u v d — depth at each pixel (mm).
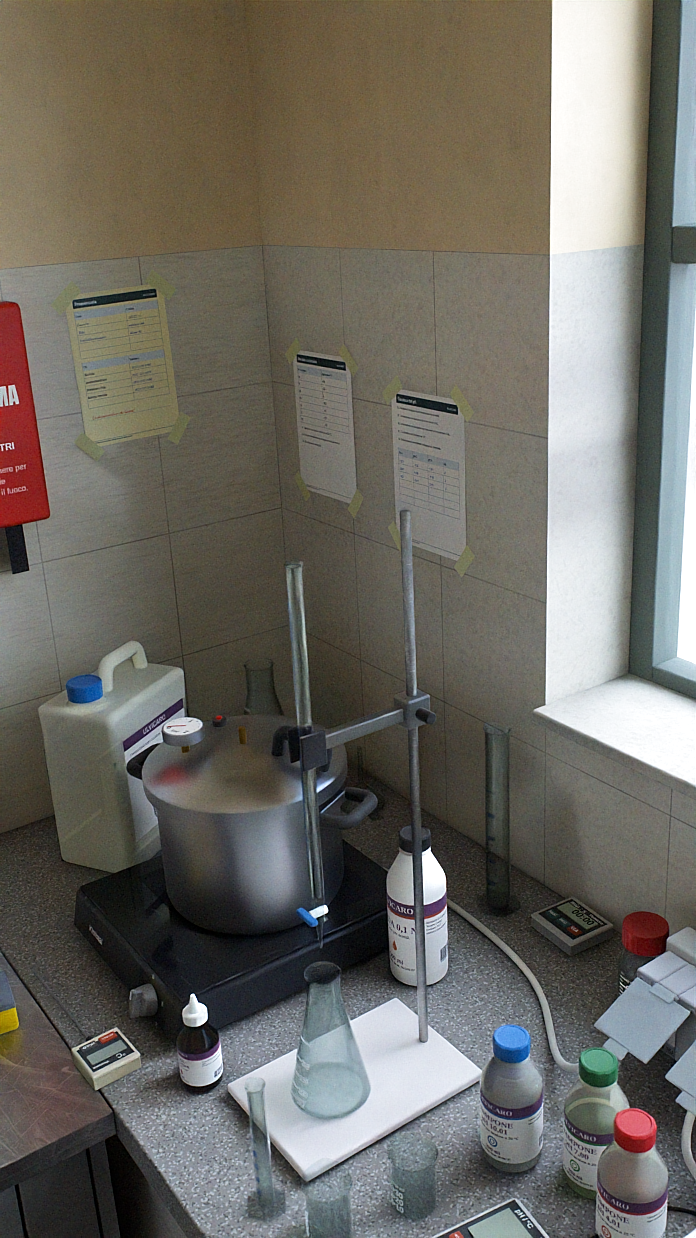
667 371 1359
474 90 1295
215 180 1660
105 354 1634
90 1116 1197
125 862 1590
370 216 1501
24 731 1718
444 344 1443
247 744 1384
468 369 1418
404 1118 1156
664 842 1339
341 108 1496
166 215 1632
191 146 1626
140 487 1720
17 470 1565
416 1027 1275
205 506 1791
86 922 1453
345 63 1468
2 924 1518
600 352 1345
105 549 1714
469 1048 1261
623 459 1415
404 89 1389
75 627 1720
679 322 1348
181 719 1390
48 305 1571
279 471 1849
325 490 1748
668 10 1236
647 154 1303
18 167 1502
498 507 1435
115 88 1546
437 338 1451
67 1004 1363
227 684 1902
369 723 1083
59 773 1582
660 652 1491
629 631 1507
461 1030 1287
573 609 1435
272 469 1842
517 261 1305
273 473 1845
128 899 1442
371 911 1392
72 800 1588
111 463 1684
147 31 1550
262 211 1706
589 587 1441
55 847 1688
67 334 1597
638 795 1355
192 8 1576
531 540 1400
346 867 1483
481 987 1353
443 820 1707
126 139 1572
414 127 1391
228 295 1719
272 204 1680
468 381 1423
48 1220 1243
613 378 1368
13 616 1661
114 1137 1391
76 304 1591
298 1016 1323
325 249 1600
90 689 1534
